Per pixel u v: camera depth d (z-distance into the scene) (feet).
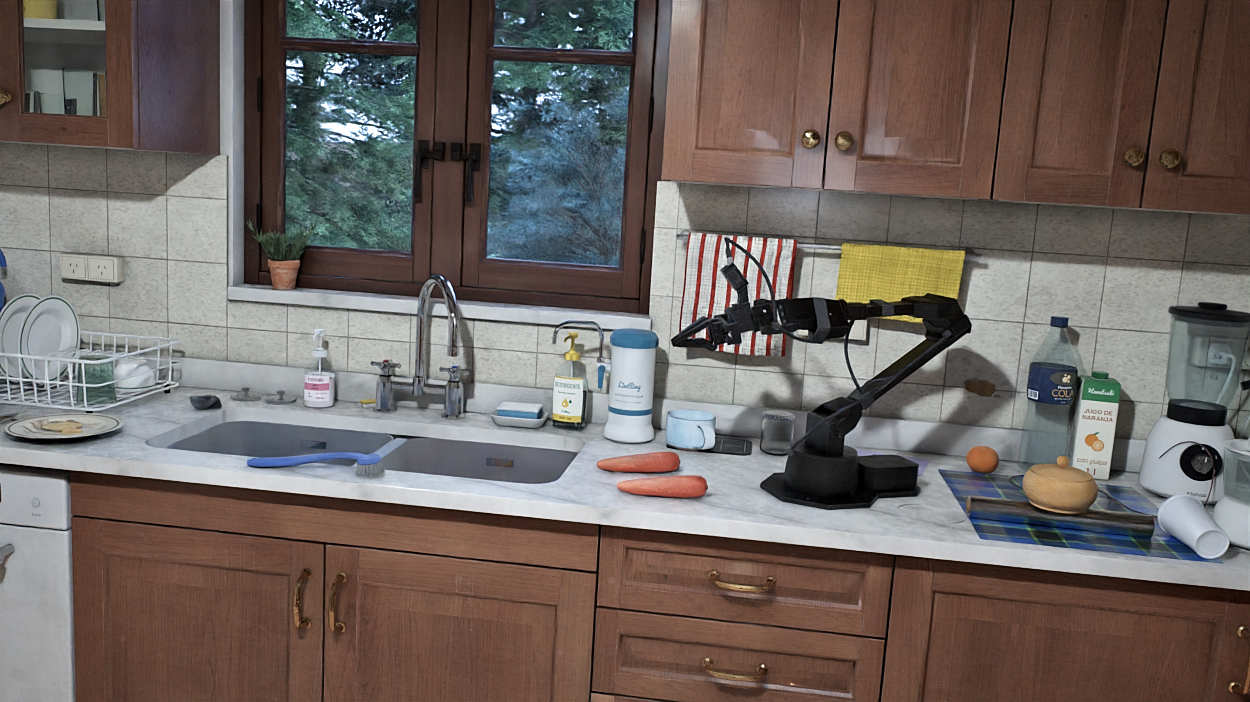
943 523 5.805
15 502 6.356
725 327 5.771
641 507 5.767
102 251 8.079
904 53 6.058
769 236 7.358
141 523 6.297
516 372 7.763
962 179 6.114
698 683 5.937
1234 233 6.934
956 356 7.303
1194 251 6.985
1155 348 7.112
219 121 7.805
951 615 5.687
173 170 7.899
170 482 6.209
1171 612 5.511
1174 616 5.520
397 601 6.136
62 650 6.481
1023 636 5.643
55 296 7.502
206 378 8.071
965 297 7.235
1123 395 7.187
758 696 5.899
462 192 7.813
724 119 6.254
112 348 8.190
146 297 8.085
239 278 8.094
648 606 5.910
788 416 7.021
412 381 7.842
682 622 5.896
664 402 7.598
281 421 7.536
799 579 5.770
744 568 5.815
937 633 5.725
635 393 7.117
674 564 5.861
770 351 7.267
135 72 6.751
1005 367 7.268
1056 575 5.566
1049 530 5.766
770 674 5.875
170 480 6.207
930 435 7.367
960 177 6.115
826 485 6.038
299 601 6.060
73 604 6.426
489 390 7.768
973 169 6.097
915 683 5.761
